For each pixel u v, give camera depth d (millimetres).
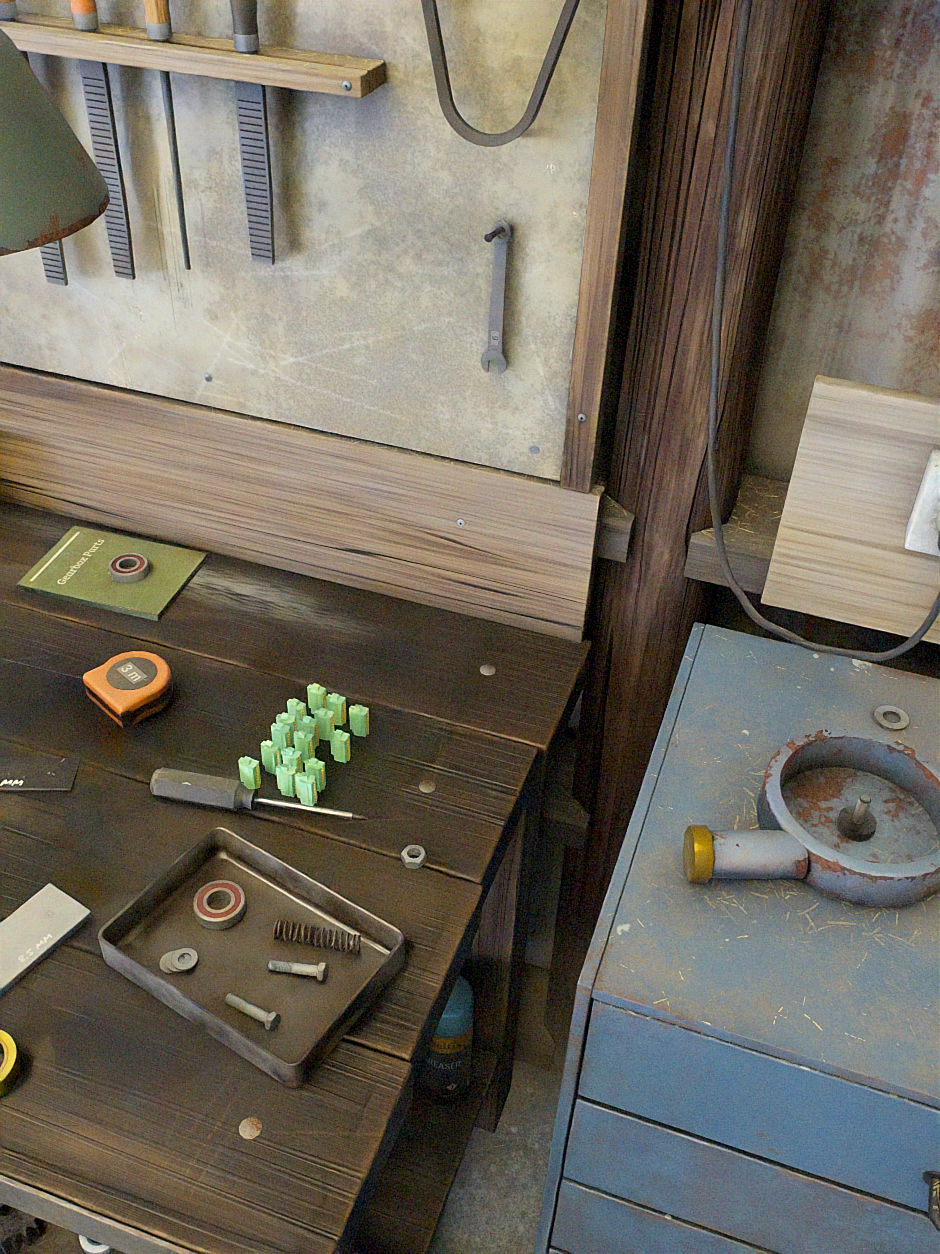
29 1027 883
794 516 1086
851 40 1006
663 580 1221
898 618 1114
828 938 913
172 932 949
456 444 1159
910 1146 857
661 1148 971
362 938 951
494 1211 1659
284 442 1223
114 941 931
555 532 1178
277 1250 767
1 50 626
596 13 885
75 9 977
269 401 1203
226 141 1046
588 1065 933
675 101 952
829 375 1179
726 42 904
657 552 1195
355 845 1033
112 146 1049
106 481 1342
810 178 1083
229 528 1323
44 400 1299
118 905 972
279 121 1019
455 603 1278
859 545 1081
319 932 954
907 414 993
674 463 1127
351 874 1006
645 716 1345
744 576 1165
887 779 1026
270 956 935
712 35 906
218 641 1235
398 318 1096
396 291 1080
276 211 1071
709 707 1111
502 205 998
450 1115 1537
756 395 1224
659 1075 908
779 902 938
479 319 1069
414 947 952
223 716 1149
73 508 1387
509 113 950
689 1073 894
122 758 1100
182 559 1329
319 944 943
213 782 1047
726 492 1154
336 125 1004
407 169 1007
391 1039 888
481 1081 1576
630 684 1315
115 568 1294
